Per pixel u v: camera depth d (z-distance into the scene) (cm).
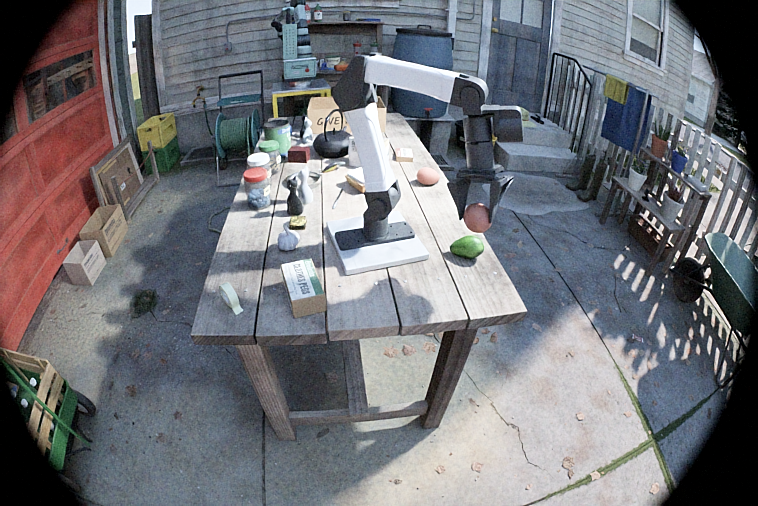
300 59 246.7
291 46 238.5
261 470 110.7
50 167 176.8
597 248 230.5
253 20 290.9
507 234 241.1
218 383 141.5
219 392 137.8
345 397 141.3
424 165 134.3
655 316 171.6
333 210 106.2
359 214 104.7
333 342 165.3
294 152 131.4
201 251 217.6
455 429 128.5
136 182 278.5
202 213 255.3
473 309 75.1
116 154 245.7
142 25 253.5
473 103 60.8
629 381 136.9
